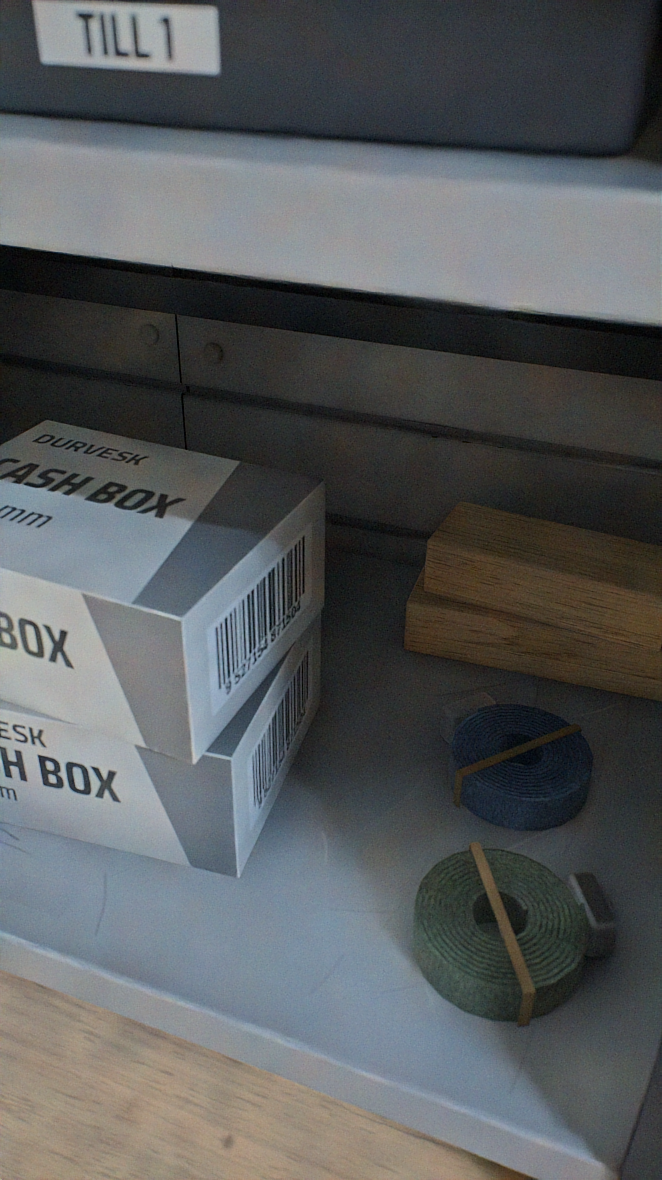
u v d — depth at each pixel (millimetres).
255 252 272
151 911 531
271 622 547
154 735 499
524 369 741
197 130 304
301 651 604
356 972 501
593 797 608
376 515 855
